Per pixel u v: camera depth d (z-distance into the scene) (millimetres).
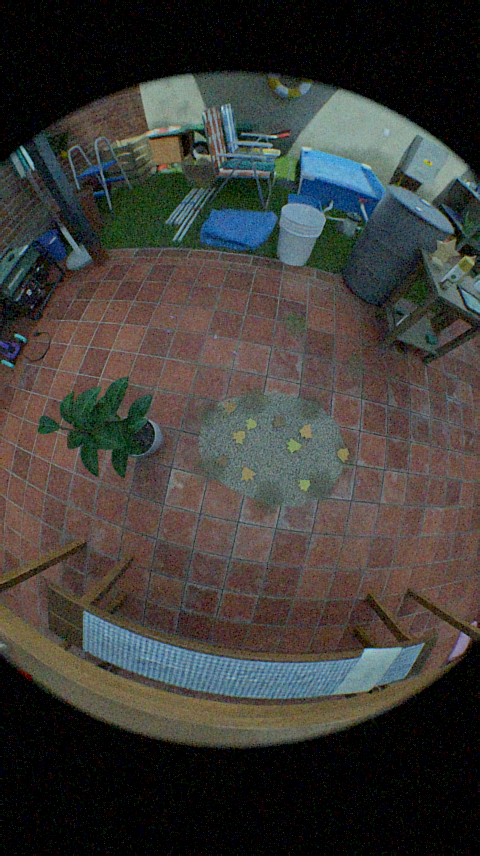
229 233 1368
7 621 252
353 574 893
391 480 1013
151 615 836
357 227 1498
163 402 1113
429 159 1066
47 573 856
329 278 1336
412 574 866
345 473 1028
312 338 1209
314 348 1193
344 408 1109
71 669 215
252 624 834
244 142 1191
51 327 1247
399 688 222
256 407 1106
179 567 914
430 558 883
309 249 1212
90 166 1251
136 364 1165
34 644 225
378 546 926
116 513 973
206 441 1066
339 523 966
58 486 994
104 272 1361
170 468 1034
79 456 1039
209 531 963
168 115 1403
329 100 939
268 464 1040
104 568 895
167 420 1091
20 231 1035
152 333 1213
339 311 1264
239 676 424
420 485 1000
